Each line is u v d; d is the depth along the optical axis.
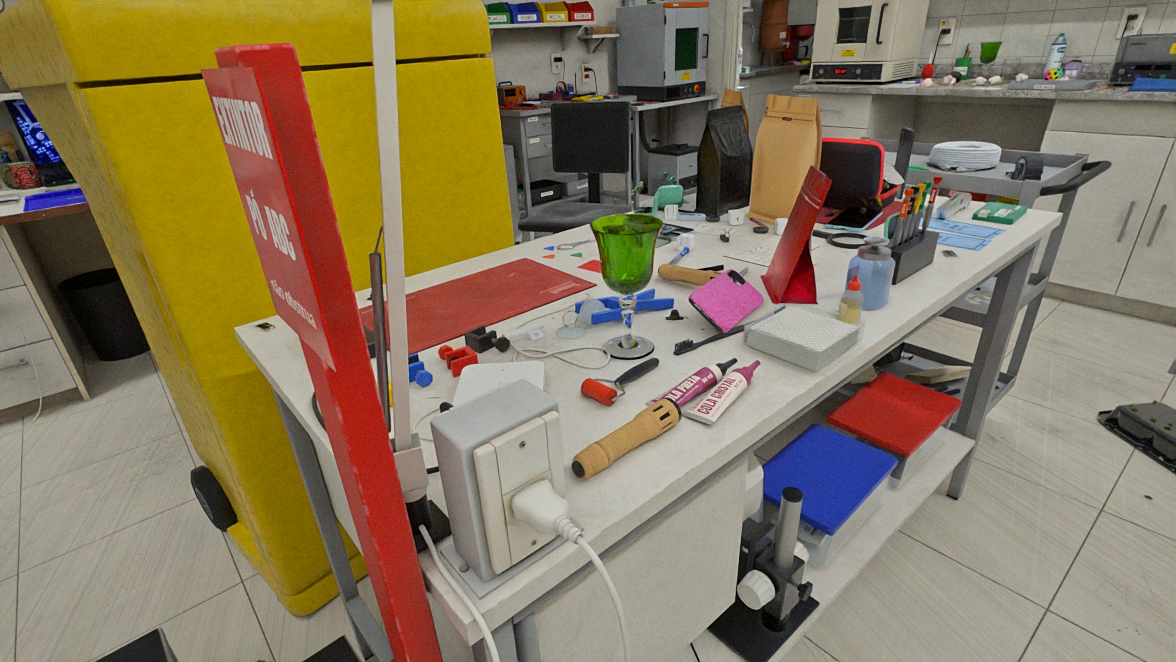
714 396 0.685
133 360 2.683
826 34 3.192
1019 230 1.197
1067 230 2.583
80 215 2.638
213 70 0.327
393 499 0.435
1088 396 2.036
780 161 1.255
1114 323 2.500
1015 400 2.039
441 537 0.525
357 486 0.414
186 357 1.097
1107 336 2.401
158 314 1.197
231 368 1.125
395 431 0.482
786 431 1.951
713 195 1.395
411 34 1.234
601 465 0.587
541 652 0.621
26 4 0.916
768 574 1.013
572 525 0.426
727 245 1.211
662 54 3.917
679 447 0.628
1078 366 2.211
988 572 1.414
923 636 1.277
